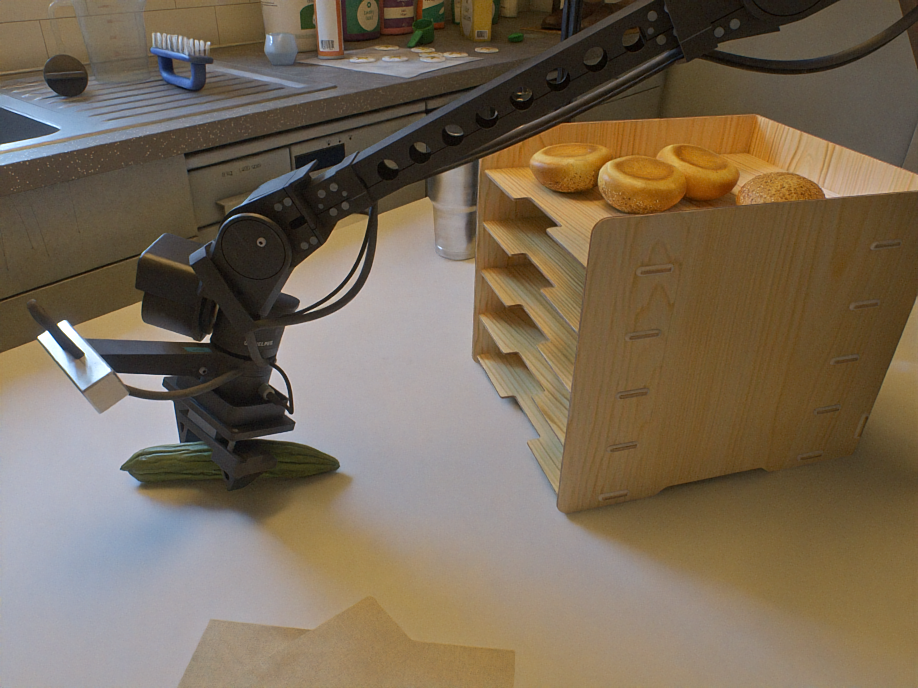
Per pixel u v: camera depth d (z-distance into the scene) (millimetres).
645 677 482
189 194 1101
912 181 583
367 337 870
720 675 484
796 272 548
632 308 520
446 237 1059
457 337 875
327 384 780
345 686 469
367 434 705
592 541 588
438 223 1057
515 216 738
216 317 586
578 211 604
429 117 503
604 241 483
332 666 481
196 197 1142
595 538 591
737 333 564
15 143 917
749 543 590
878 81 1972
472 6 1788
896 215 548
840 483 656
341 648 494
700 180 606
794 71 472
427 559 568
